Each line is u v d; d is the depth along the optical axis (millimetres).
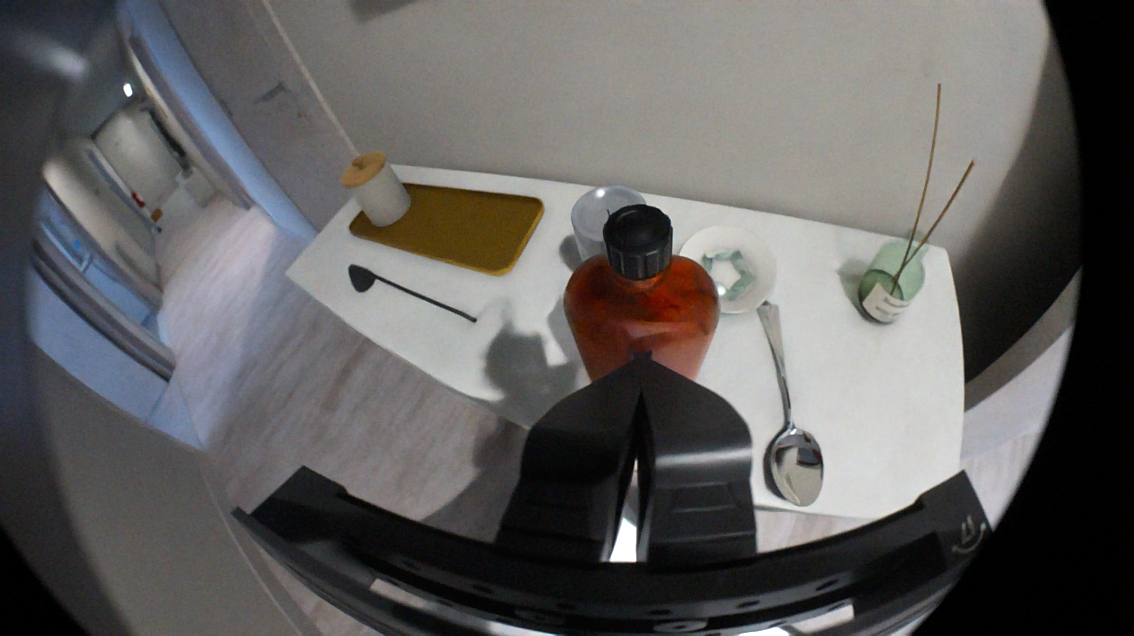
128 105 5208
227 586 482
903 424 133
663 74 332
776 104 278
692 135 364
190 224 3751
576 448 58
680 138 377
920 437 112
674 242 381
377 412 1187
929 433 107
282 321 1728
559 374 323
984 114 99
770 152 317
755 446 205
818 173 292
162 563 357
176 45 1038
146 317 2487
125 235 2630
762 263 302
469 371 357
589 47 355
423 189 622
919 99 160
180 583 341
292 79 729
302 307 1754
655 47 315
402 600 639
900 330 188
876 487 115
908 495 86
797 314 264
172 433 1326
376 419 1166
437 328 410
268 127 1050
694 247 346
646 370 97
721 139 345
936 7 97
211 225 3298
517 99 465
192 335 1949
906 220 235
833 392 197
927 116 161
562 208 482
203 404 1441
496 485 888
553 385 317
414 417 1136
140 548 335
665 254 144
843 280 258
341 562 52
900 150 204
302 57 641
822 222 325
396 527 50
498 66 438
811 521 452
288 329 1667
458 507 861
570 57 377
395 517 55
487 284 433
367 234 588
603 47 347
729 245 337
